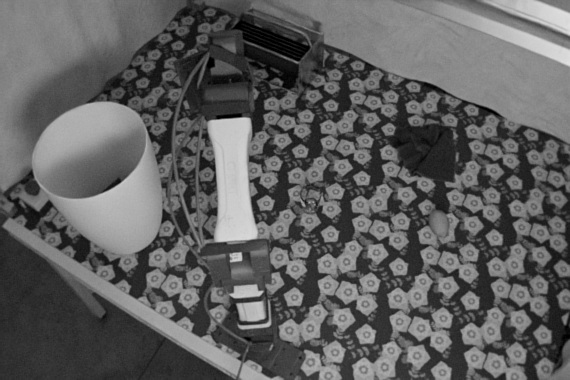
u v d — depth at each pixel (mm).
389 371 1126
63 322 2021
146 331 1999
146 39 1702
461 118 1502
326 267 1264
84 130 1201
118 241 1181
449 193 1366
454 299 1210
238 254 831
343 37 1621
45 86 1388
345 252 1284
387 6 1431
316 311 1205
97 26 1473
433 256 1271
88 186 1297
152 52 1683
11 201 1387
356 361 1140
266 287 1240
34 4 1238
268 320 1008
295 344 1165
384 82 1583
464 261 1261
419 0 262
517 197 1354
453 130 1479
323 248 1291
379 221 1328
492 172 1399
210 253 764
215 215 1349
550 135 1753
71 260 1291
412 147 1446
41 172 1107
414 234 1305
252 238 774
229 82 855
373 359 1141
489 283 1228
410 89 1566
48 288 2100
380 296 1220
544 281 1225
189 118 1525
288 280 1248
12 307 2055
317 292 1230
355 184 1389
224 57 827
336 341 1166
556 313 1180
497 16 248
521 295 1208
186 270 1268
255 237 776
